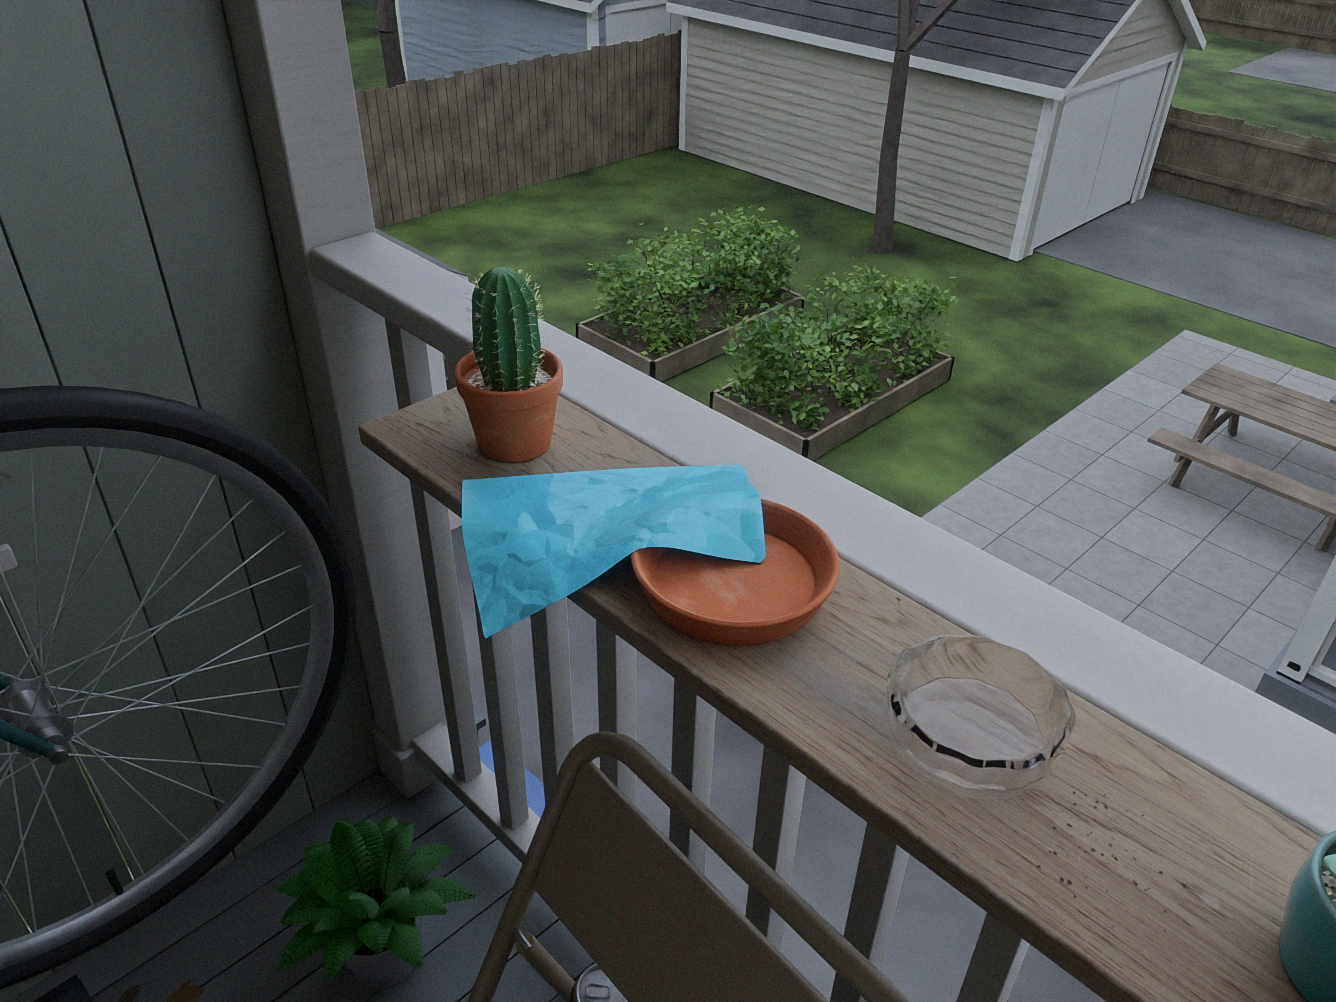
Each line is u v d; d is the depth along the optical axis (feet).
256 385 4.496
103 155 3.680
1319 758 2.082
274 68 3.713
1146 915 1.788
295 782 5.707
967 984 3.068
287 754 4.104
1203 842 1.912
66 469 4.069
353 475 4.749
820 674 2.243
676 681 3.575
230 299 4.244
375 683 5.676
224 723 5.176
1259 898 1.819
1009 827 1.930
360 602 5.313
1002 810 1.961
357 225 4.215
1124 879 1.845
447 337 3.577
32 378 3.834
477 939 5.296
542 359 2.924
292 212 4.033
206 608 4.808
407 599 5.339
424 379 4.205
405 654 5.506
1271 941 1.753
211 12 3.729
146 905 3.907
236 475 3.387
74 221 3.706
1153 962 1.717
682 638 2.326
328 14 3.766
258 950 5.222
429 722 5.887
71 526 4.183
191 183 3.936
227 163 3.999
